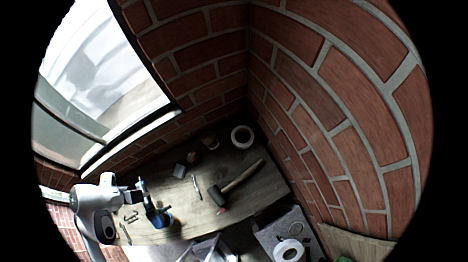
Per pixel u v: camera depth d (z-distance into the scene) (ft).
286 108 1.116
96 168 1.252
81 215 0.263
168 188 1.873
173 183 1.910
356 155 0.515
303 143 1.090
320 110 0.724
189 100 1.452
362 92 0.367
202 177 1.941
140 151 1.733
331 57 0.449
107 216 0.507
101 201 0.538
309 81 0.700
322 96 0.654
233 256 2.749
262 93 1.426
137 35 0.556
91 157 1.204
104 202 0.574
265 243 1.451
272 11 0.587
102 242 0.295
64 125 0.527
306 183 1.306
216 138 1.870
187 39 0.807
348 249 0.458
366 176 0.443
